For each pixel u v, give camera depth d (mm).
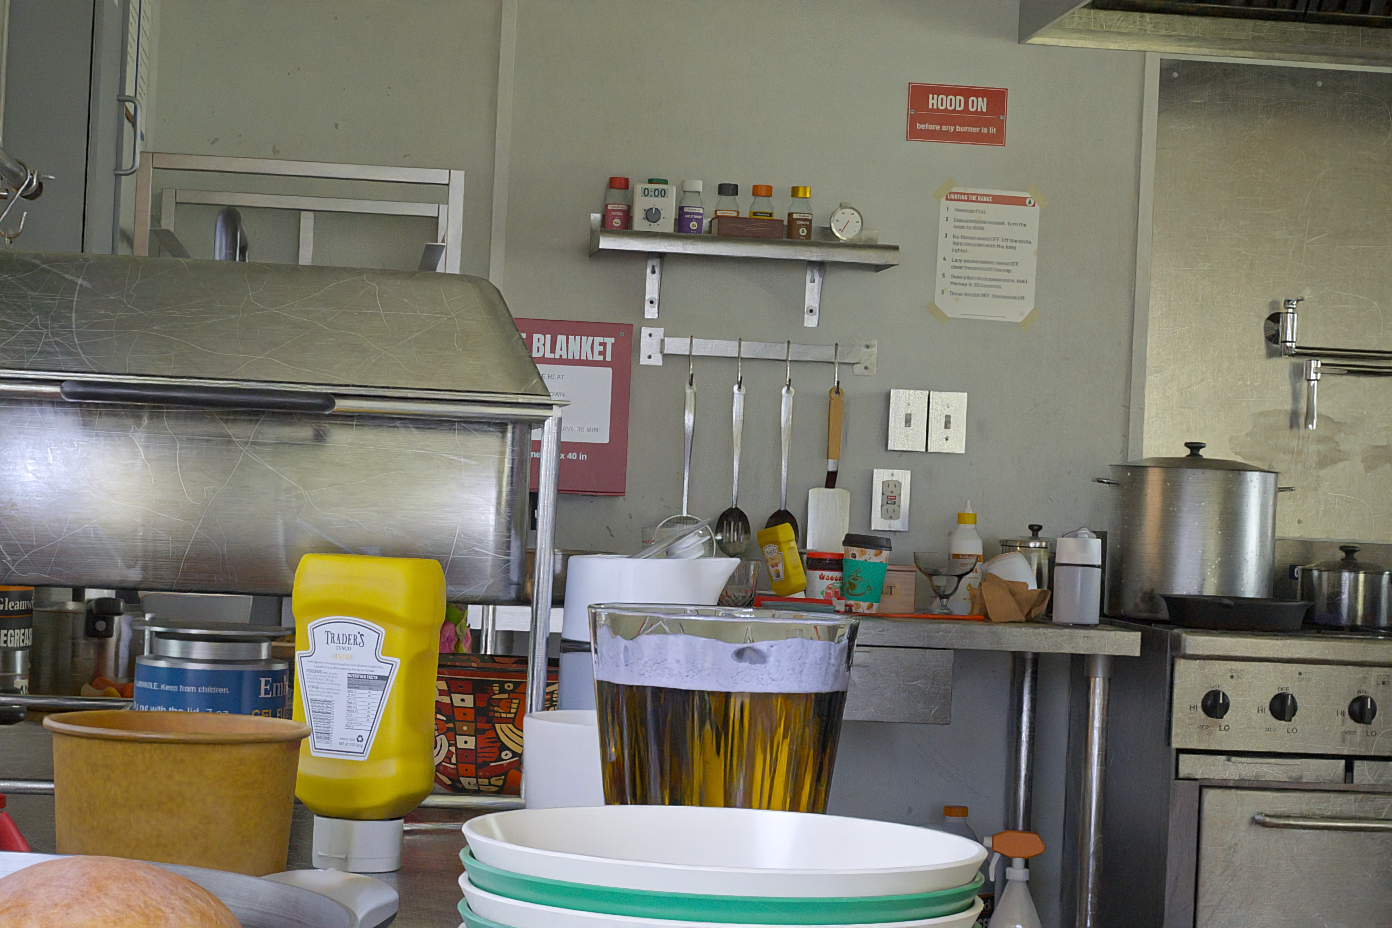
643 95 5628
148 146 5521
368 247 5569
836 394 5667
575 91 5614
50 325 1461
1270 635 4963
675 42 5635
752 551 5647
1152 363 5735
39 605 3061
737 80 5648
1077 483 5718
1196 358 5745
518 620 4927
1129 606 5395
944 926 823
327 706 1402
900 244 5682
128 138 5132
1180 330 5741
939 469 5688
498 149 5592
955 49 5696
